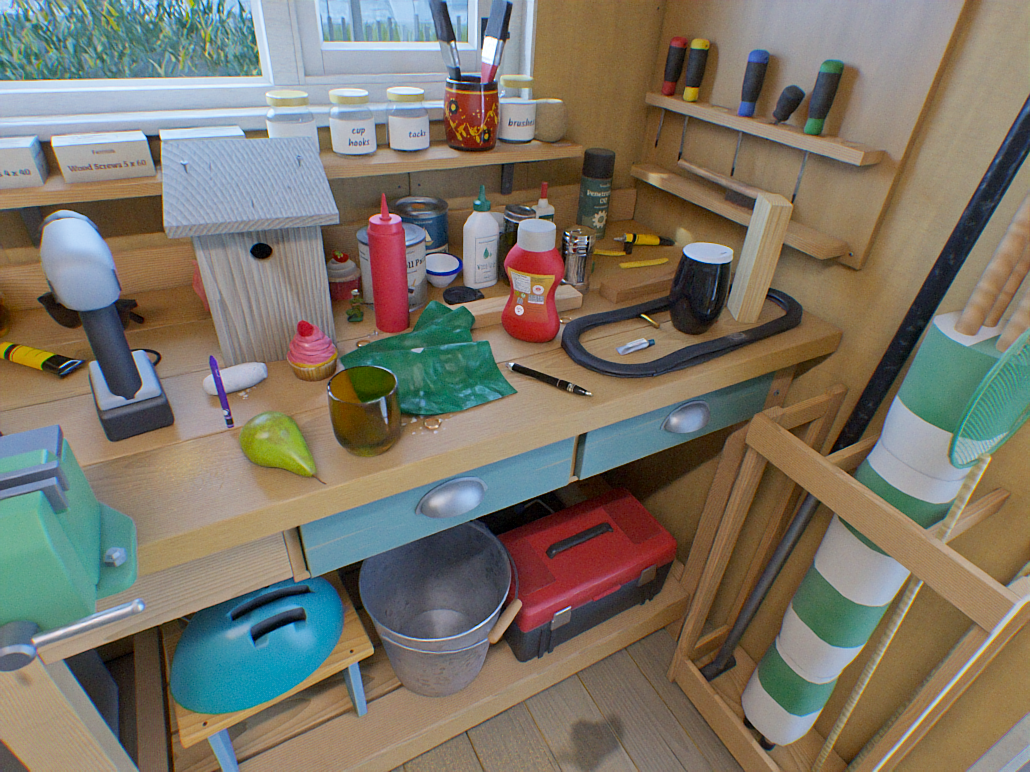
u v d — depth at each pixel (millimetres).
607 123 1285
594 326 968
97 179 829
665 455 1562
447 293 1035
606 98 1252
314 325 805
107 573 533
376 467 680
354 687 1092
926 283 784
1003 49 754
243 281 768
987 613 724
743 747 1241
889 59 855
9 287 900
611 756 1286
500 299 988
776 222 918
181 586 678
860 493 837
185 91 938
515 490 856
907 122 854
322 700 1165
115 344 653
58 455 510
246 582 722
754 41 1034
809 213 1021
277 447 646
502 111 1084
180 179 728
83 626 432
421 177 1149
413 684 1155
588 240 1012
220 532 611
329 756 1084
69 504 475
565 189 1322
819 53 941
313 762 1075
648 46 1236
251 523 624
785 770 1245
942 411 766
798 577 1262
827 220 996
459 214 1197
